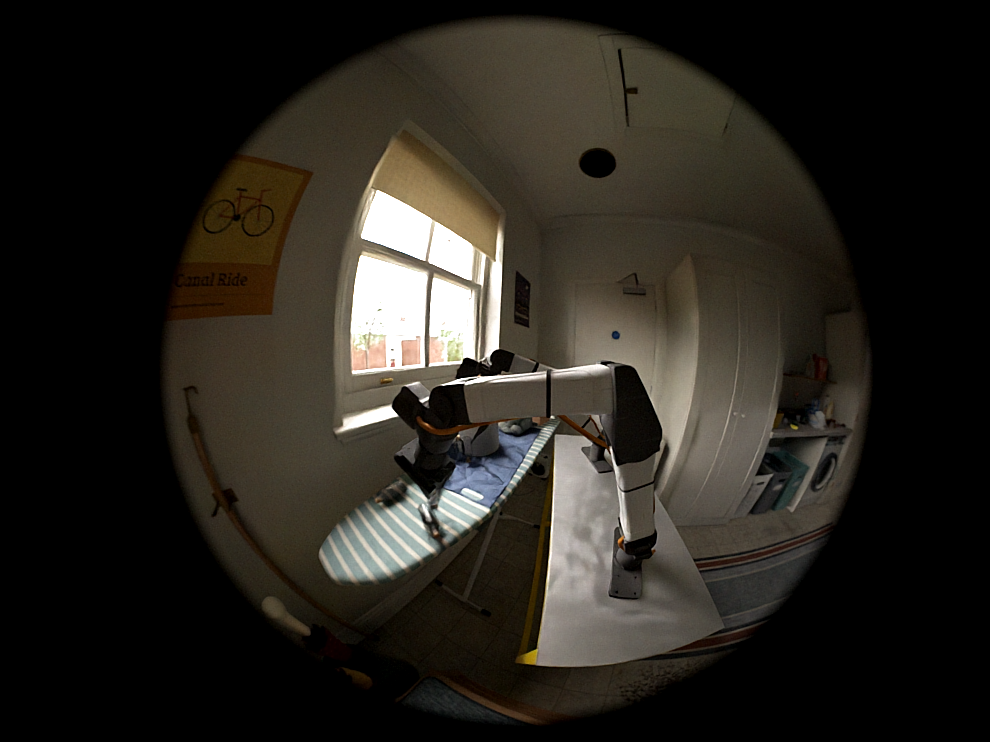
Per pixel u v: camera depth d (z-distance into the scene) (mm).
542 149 699
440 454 277
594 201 1175
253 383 152
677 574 150
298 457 243
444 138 422
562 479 580
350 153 176
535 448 760
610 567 229
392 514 328
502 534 1019
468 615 401
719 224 772
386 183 358
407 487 444
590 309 1583
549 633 106
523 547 909
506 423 928
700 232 945
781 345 421
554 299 1722
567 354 1708
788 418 502
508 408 227
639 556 185
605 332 1547
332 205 228
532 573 703
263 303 154
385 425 482
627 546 200
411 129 294
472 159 626
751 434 576
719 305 669
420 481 277
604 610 133
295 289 225
